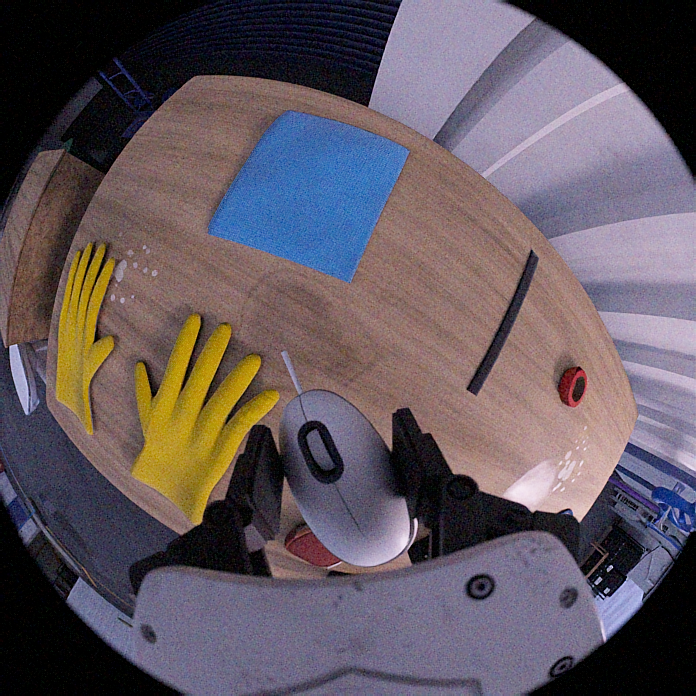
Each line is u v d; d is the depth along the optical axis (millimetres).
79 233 156
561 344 258
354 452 95
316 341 221
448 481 67
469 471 264
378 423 239
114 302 186
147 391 194
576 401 256
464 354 240
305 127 176
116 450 208
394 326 227
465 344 239
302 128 175
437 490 70
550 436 279
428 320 230
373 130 194
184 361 195
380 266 218
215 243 196
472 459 262
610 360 284
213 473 211
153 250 186
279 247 201
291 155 182
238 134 177
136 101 492
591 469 325
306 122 176
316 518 86
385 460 99
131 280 187
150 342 200
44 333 316
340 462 92
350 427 102
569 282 247
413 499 78
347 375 229
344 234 206
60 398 172
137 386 190
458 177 212
